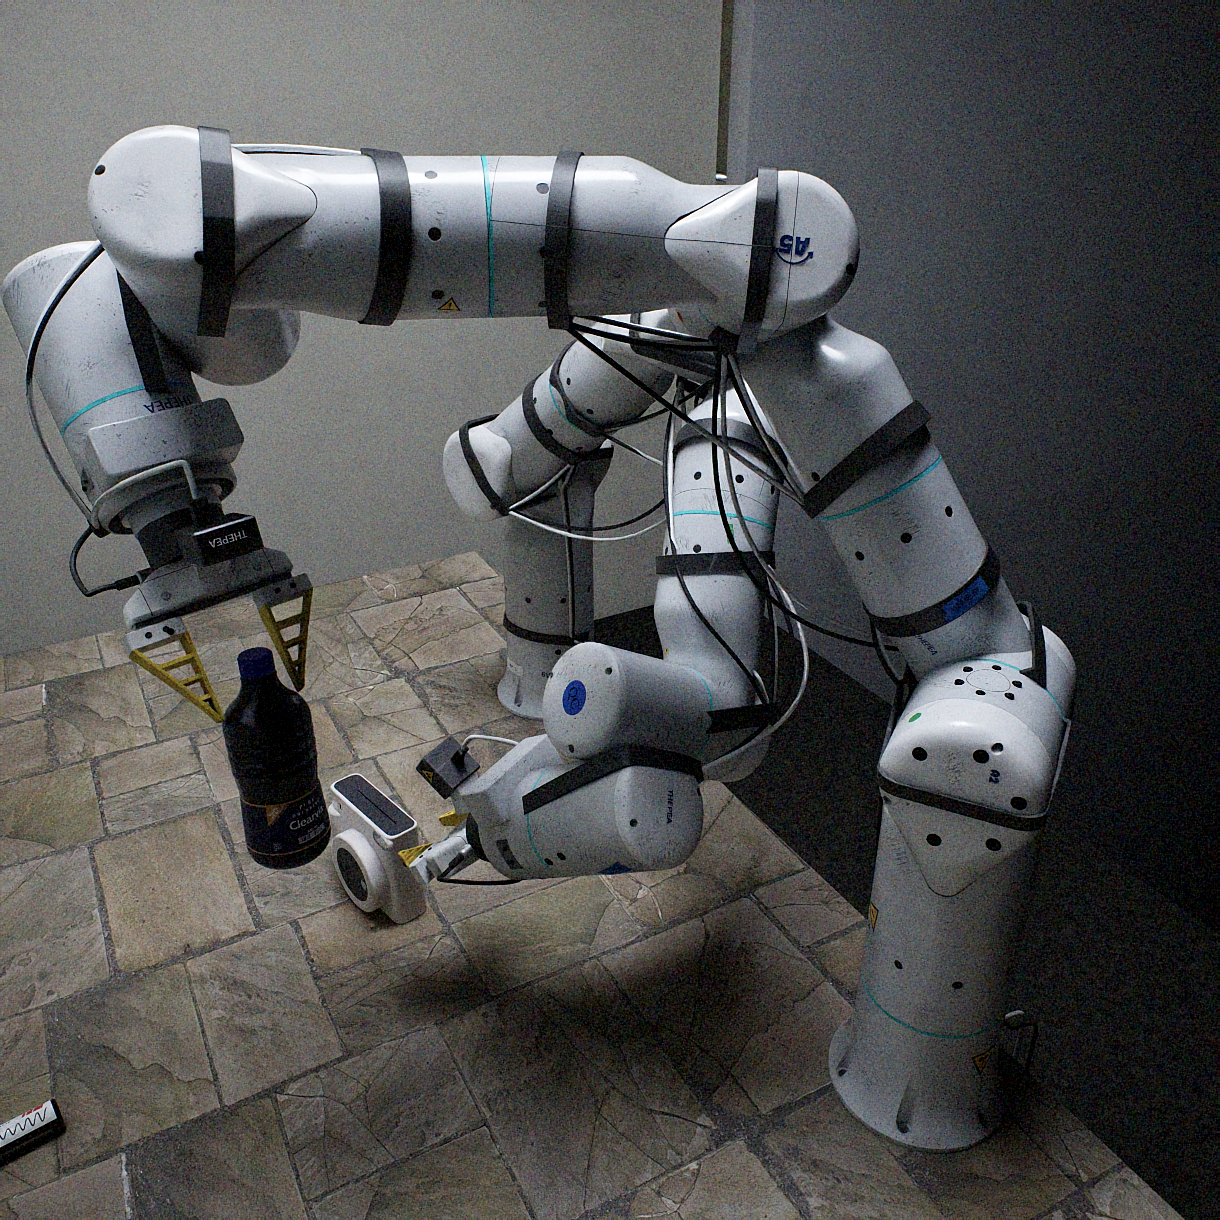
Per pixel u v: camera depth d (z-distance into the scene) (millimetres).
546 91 2887
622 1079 1001
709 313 776
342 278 687
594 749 898
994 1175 915
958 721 764
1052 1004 2222
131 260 644
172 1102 981
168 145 652
